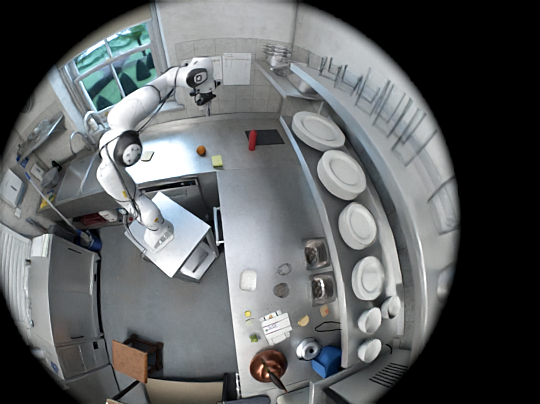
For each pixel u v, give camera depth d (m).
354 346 0.345
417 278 0.158
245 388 0.645
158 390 1.063
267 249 0.962
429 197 0.200
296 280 0.887
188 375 1.331
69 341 0.852
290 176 1.153
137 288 1.721
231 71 0.968
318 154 0.631
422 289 0.139
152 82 0.455
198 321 1.591
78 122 1.045
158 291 1.714
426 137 0.193
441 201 0.190
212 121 1.419
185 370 1.357
